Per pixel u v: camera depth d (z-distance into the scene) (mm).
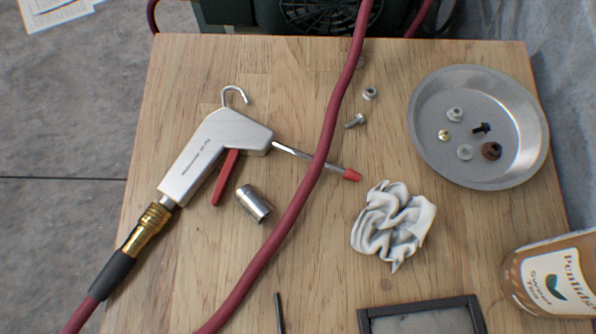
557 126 477
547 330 377
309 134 450
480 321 368
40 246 1317
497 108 451
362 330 364
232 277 391
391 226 410
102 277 368
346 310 381
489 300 386
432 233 410
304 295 385
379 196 394
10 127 1478
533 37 529
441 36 874
